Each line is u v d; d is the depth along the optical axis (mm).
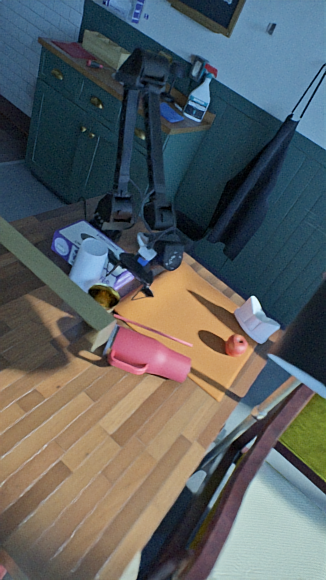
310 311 542
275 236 2267
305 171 2027
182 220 2548
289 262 2284
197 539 1054
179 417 897
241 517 1090
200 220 2518
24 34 2729
